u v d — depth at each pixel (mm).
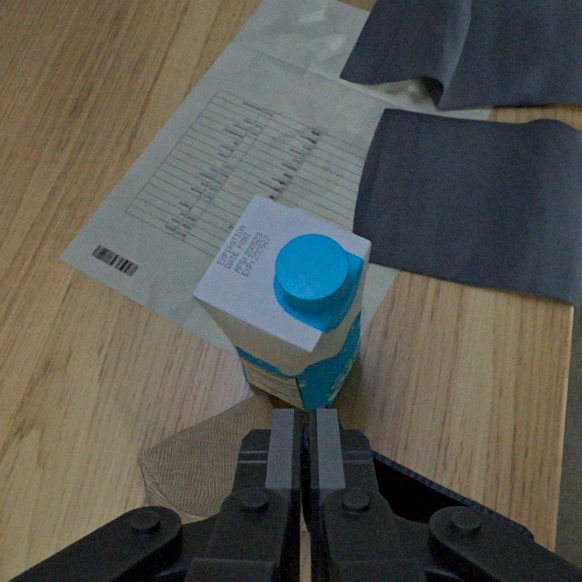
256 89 488
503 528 107
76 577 96
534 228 411
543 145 433
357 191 444
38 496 376
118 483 376
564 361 385
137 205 454
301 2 521
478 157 445
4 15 542
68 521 369
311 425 145
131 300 424
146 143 476
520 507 354
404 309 406
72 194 462
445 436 372
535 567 98
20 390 404
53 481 379
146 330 414
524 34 481
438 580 105
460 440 371
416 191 437
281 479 124
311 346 258
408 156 449
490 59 478
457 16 467
